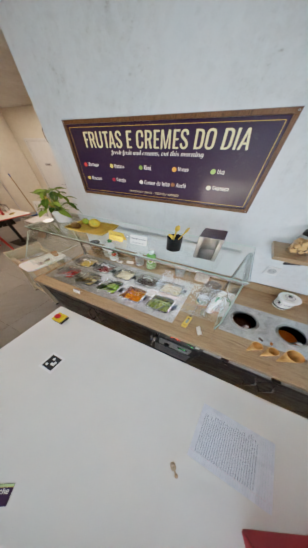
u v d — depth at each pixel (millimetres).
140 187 975
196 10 480
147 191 976
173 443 629
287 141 601
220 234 679
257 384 1014
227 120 617
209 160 735
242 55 505
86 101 764
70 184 1197
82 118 827
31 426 659
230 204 840
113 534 477
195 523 494
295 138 588
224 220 927
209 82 572
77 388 769
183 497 531
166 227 1135
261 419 692
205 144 698
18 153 4036
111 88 692
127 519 497
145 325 974
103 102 741
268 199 763
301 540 460
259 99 555
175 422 678
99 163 966
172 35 529
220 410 713
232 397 753
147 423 674
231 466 585
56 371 826
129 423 673
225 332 926
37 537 470
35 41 678
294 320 1005
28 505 513
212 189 821
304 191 689
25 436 636
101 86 701
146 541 469
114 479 557
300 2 414
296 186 687
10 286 2324
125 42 581
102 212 1282
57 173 4146
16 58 749
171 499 527
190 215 990
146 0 501
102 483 550
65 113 842
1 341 1655
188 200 915
